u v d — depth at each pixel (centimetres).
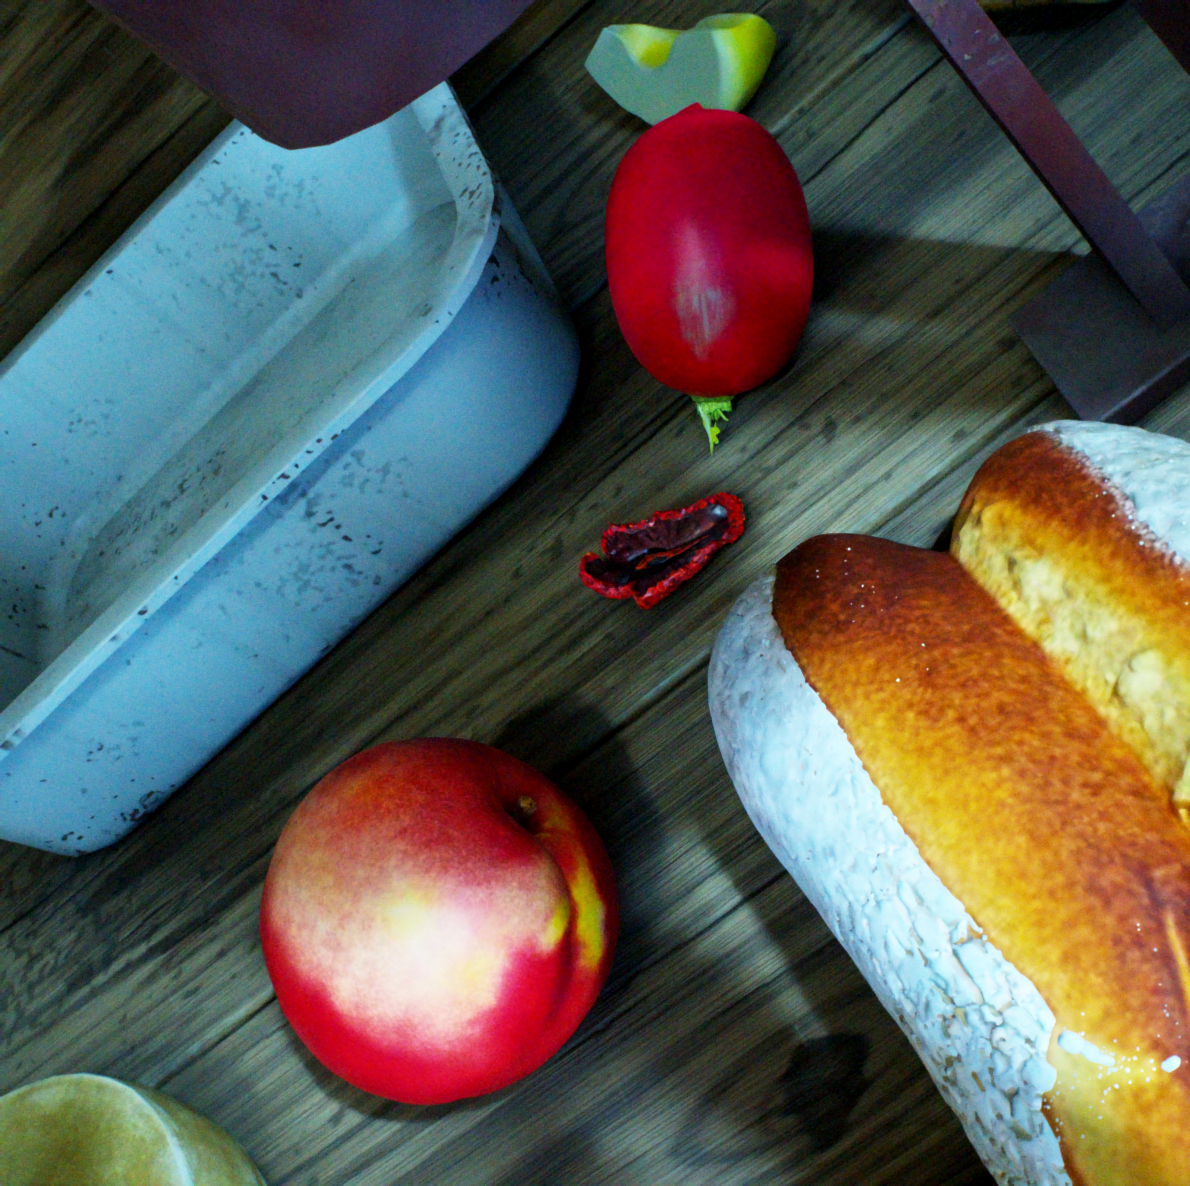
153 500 57.6
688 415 42.0
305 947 31.3
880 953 25.6
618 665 39.1
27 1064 46.6
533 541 43.5
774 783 28.2
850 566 29.6
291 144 12.6
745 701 29.2
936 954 24.4
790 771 27.7
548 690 40.2
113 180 56.0
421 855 30.6
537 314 43.4
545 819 32.8
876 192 41.6
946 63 42.3
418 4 11.2
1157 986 22.3
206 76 12.2
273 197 55.1
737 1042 31.6
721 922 33.3
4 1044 47.9
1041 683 26.3
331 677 46.3
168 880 46.6
